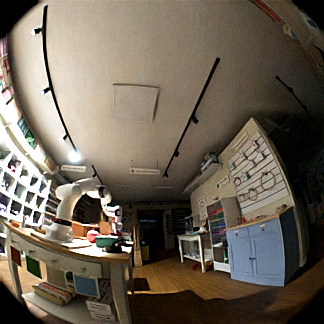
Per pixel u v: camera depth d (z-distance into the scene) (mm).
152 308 612
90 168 2999
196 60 1145
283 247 589
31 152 1440
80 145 2211
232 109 1788
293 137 2417
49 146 2056
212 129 2183
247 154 1705
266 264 681
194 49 1022
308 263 353
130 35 828
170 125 2053
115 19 619
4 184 667
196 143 2504
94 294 257
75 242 552
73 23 477
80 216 4007
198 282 1190
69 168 2388
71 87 1194
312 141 2600
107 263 409
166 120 1955
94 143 2224
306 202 1606
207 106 1750
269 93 1427
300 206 930
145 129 2083
